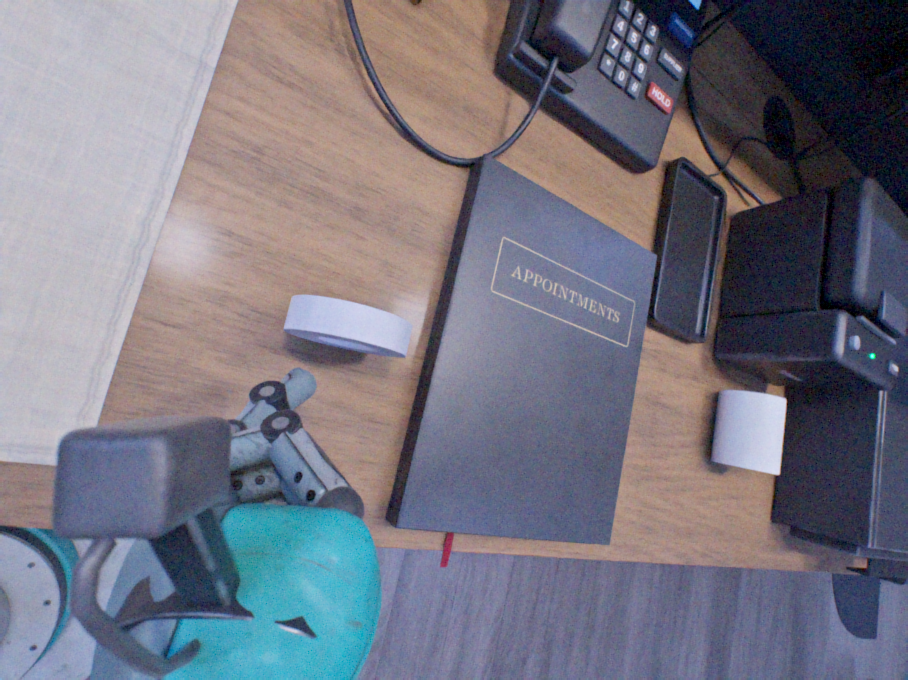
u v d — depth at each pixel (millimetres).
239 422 186
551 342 363
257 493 169
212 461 86
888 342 458
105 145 234
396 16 322
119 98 238
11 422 213
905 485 540
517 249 348
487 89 362
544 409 358
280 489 172
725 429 479
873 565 554
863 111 631
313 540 122
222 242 262
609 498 393
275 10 280
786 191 614
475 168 343
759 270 487
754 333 473
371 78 296
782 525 585
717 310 521
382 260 312
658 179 471
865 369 433
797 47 562
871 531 486
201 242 256
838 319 413
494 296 336
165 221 248
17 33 218
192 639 103
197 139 257
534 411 352
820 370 451
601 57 381
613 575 1501
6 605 645
